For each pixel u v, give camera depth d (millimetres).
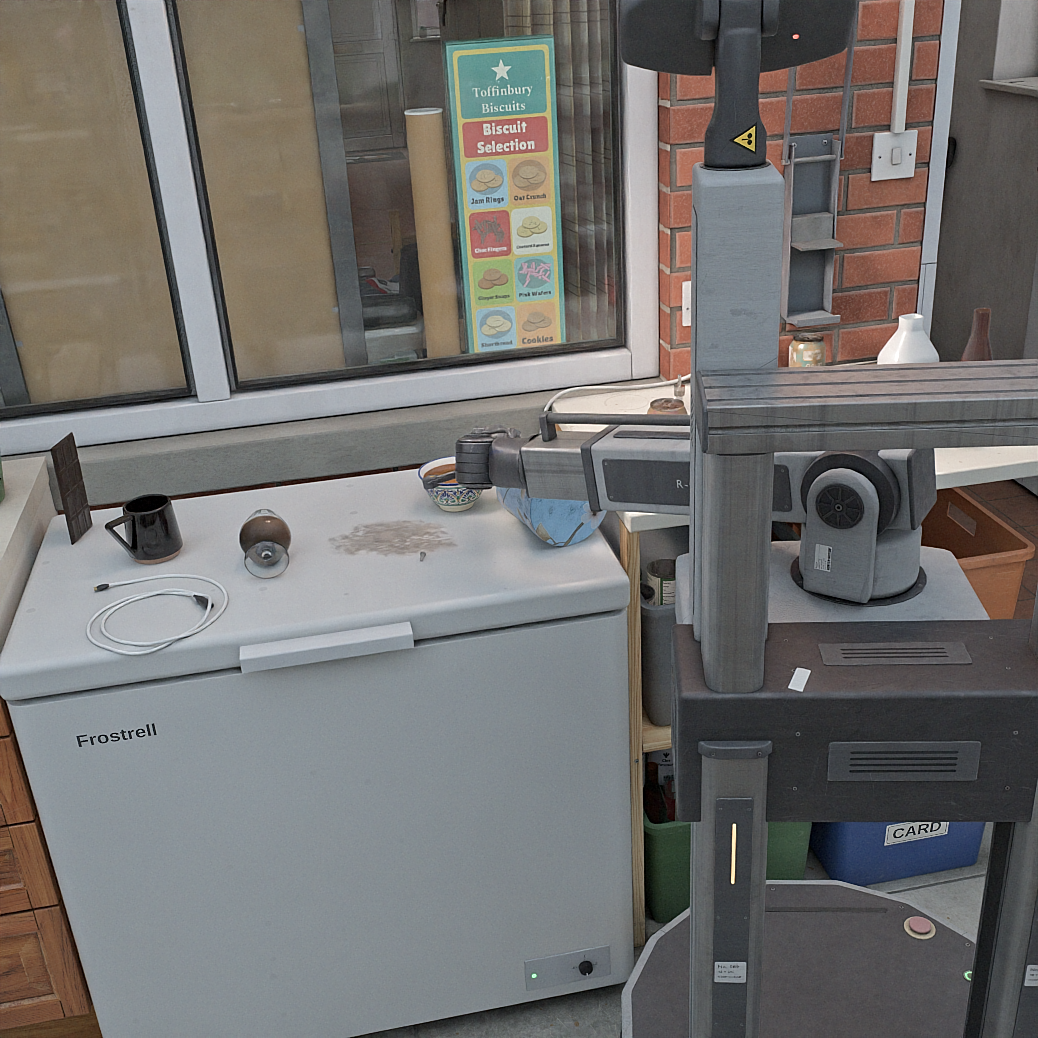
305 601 1738
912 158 2242
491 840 1904
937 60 2184
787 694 1233
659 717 2065
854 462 1343
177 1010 1924
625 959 2071
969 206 4261
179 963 1885
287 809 1804
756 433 1111
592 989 2138
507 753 1840
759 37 1105
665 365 2348
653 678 2030
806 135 2197
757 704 1237
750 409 1100
